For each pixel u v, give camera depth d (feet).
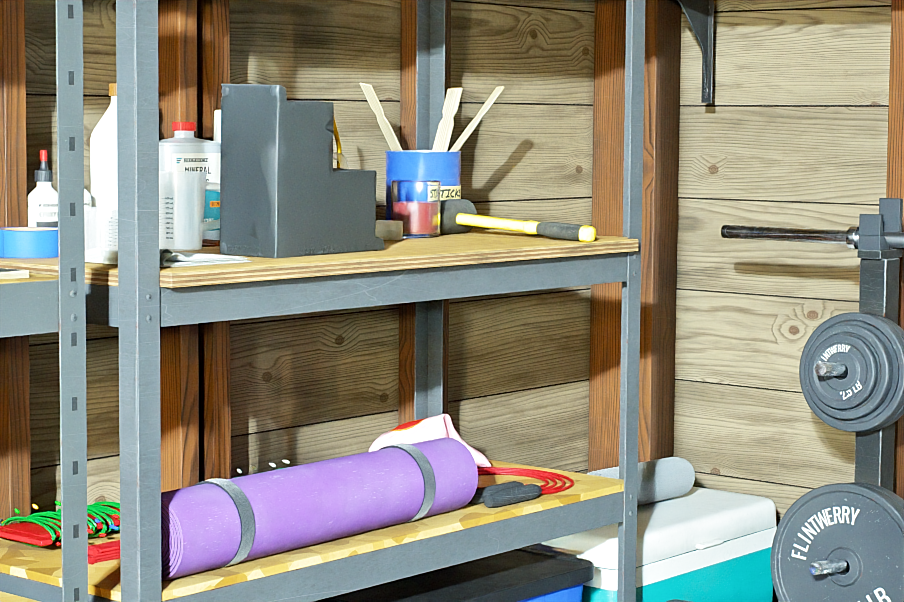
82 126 7.537
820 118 12.503
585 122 13.075
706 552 11.604
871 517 10.782
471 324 12.299
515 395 12.689
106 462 10.107
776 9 12.667
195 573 8.380
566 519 10.158
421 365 11.472
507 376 12.612
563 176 12.929
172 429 10.136
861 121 12.319
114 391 10.117
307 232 8.845
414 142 11.594
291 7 10.912
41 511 9.806
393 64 11.586
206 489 8.381
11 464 9.283
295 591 8.648
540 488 10.088
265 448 10.981
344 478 8.955
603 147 13.092
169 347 10.109
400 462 9.294
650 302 13.082
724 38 12.920
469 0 12.079
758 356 12.913
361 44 11.365
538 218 12.752
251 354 10.850
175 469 10.141
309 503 8.719
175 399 10.106
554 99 12.800
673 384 13.334
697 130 13.101
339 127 11.269
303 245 8.831
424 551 9.304
